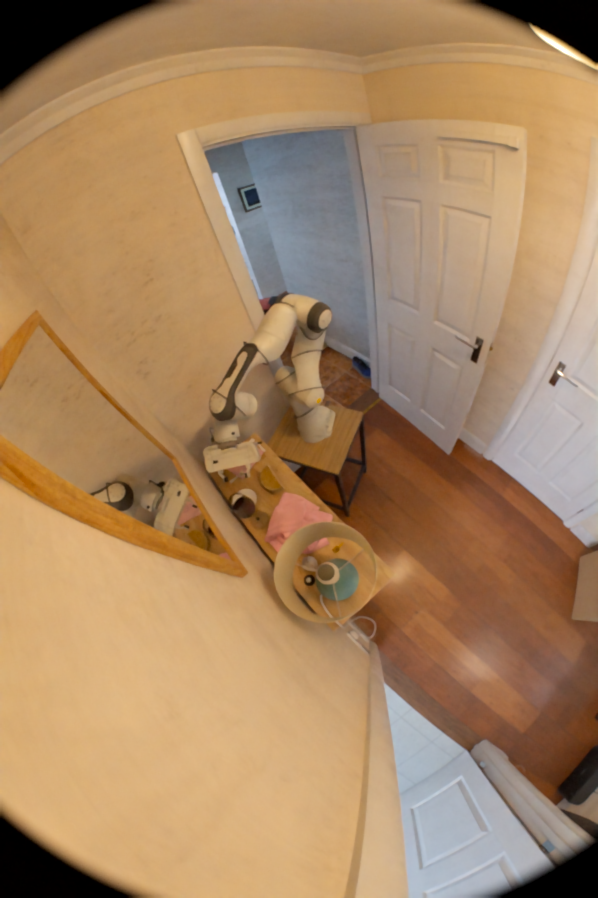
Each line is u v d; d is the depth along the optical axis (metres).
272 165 1.299
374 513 1.801
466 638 1.255
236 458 0.924
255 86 0.325
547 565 1.323
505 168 0.403
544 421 1.202
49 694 0.060
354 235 1.453
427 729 0.988
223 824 0.051
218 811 0.061
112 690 0.105
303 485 1.120
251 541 1.016
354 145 0.736
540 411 1.186
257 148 1.200
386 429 2.120
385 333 1.661
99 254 0.524
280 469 1.180
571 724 0.621
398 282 1.256
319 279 2.087
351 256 1.629
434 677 1.174
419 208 0.816
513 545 1.465
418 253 1.017
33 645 0.076
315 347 0.966
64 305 0.540
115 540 0.258
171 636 0.218
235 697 0.209
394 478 1.901
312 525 0.685
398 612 1.442
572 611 1.097
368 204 0.986
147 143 0.346
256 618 0.453
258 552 0.968
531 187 0.463
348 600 0.858
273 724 0.205
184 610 0.281
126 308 0.708
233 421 0.919
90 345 0.670
